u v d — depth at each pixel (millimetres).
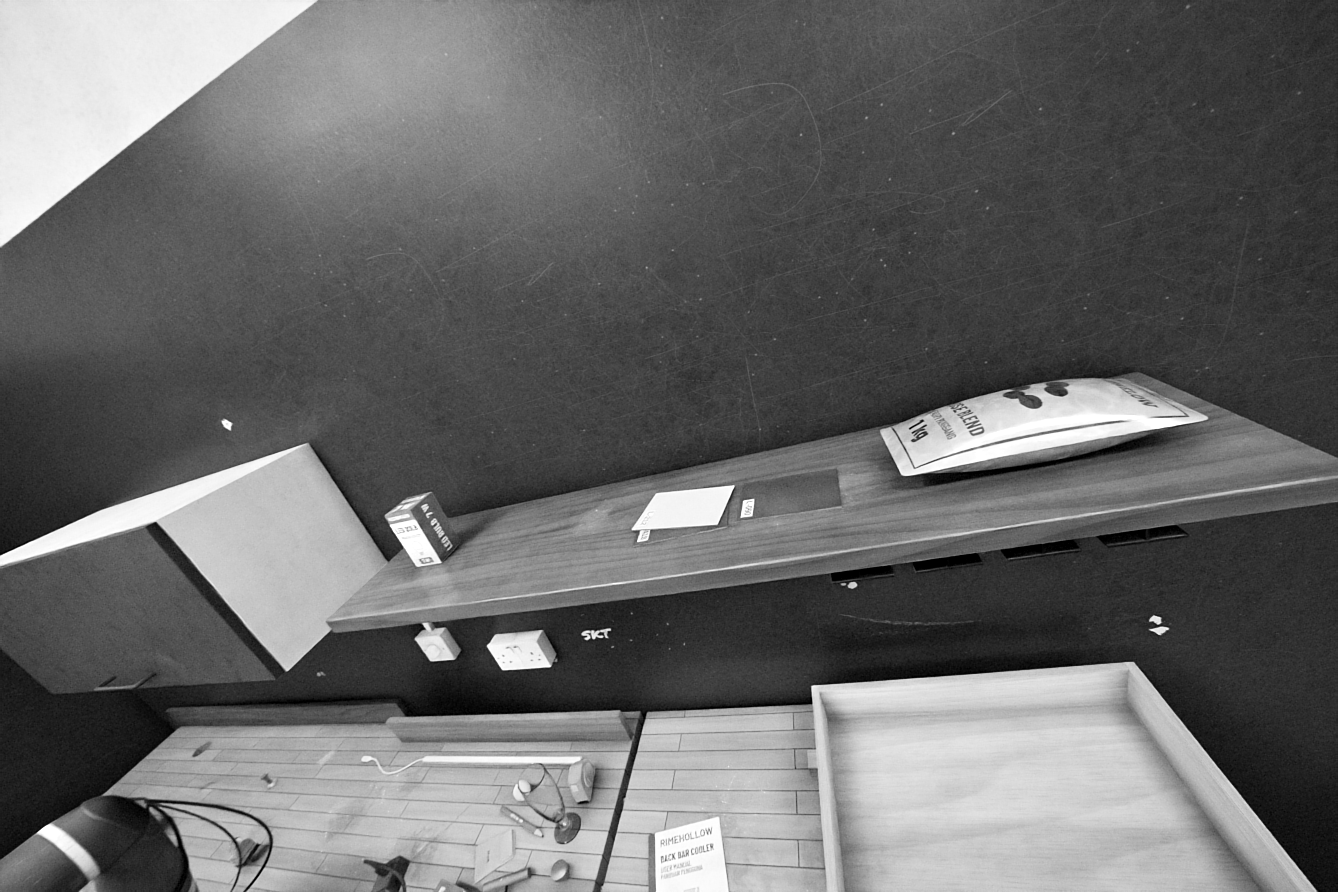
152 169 810
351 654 1351
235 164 777
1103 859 641
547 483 940
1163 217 573
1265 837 549
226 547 836
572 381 833
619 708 1211
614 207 696
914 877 694
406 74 669
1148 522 445
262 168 771
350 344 889
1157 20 500
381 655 1322
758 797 918
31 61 766
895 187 617
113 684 1030
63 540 940
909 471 551
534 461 923
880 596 904
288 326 899
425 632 1212
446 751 1271
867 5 543
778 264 687
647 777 1028
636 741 1139
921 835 737
